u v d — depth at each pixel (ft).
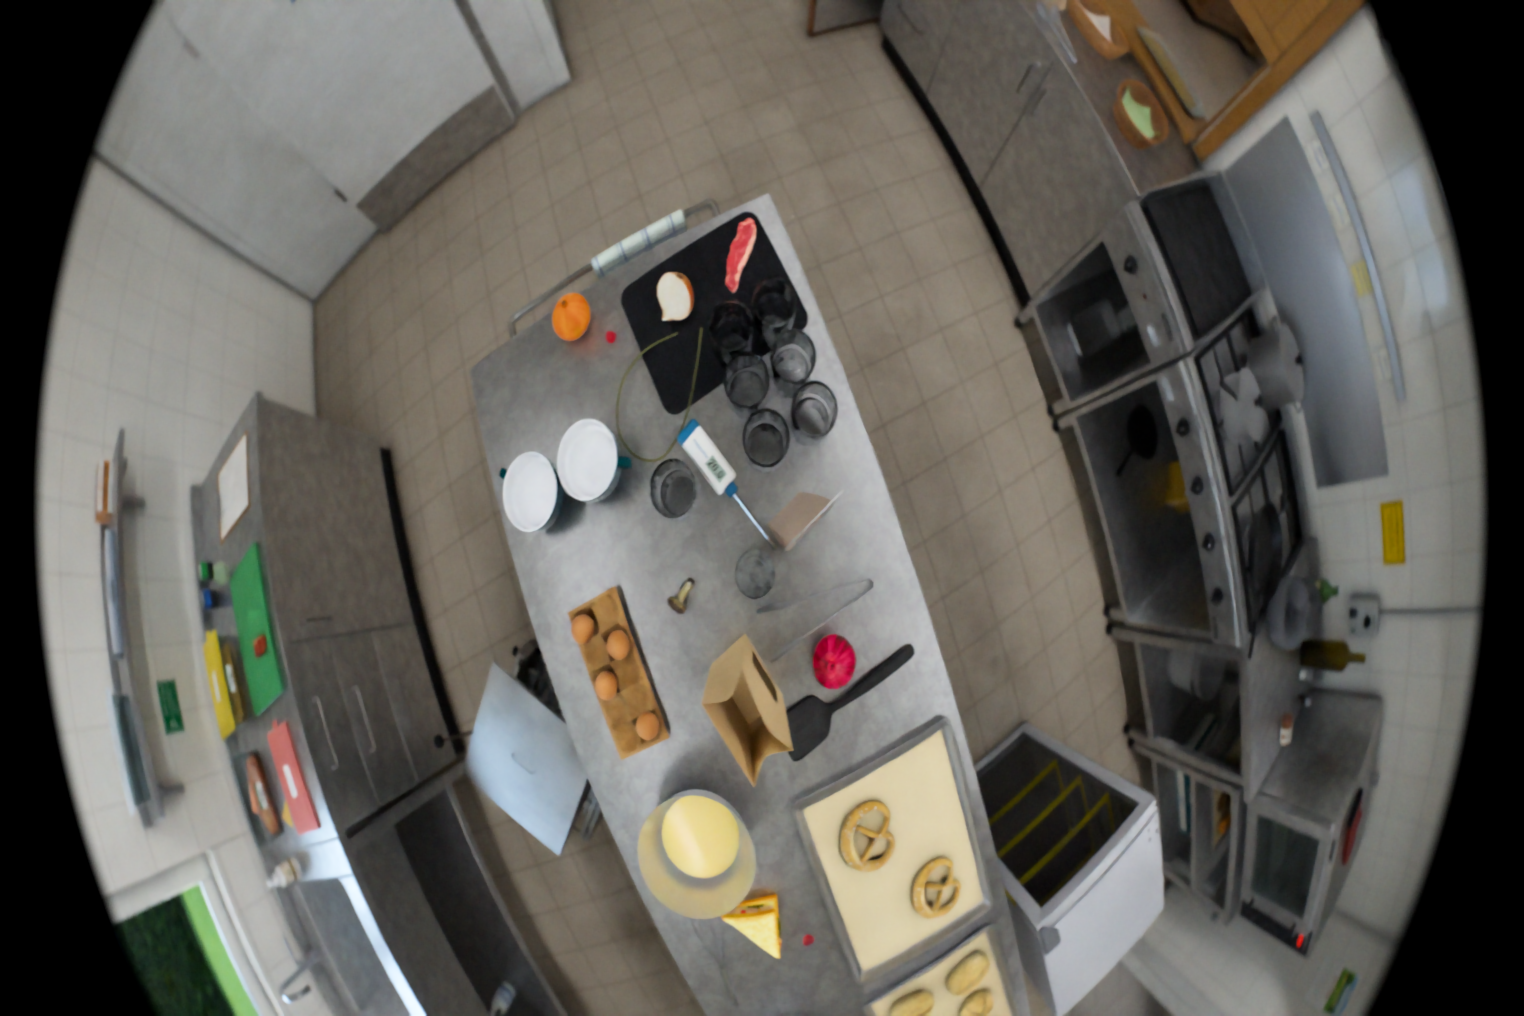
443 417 5.910
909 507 5.923
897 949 2.731
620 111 6.260
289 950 2.035
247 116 2.325
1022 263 5.576
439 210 6.135
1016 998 2.695
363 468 4.942
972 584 5.872
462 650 5.706
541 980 4.671
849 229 6.157
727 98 6.290
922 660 2.887
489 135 6.052
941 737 2.843
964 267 6.157
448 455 5.876
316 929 2.551
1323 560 2.727
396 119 4.535
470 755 4.116
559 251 6.085
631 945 5.467
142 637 1.417
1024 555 5.907
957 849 2.789
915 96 6.351
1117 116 3.150
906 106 6.341
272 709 2.726
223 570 2.677
